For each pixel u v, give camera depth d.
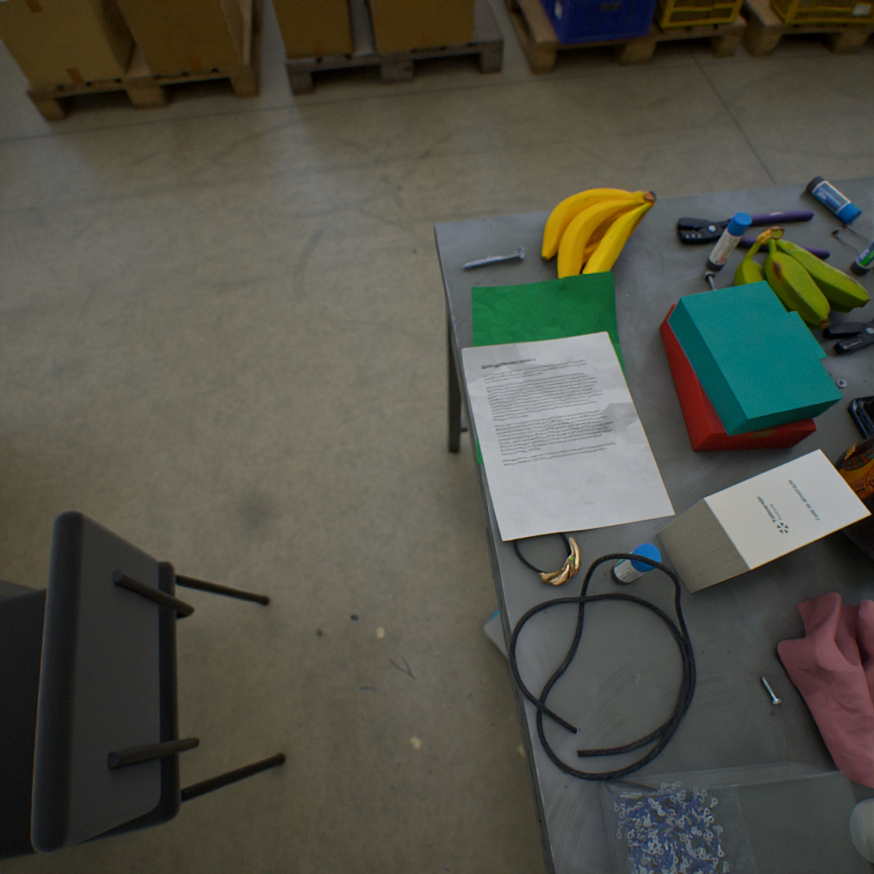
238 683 1.340
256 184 2.184
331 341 1.811
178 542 1.509
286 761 1.260
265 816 1.212
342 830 1.196
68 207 2.157
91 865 1.176
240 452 1.632
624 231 0.767
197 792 0.929
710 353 0.624
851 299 0.707
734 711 0.544
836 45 2.487
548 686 0.554
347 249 2.002
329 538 1.502
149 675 0.793
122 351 1.818
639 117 2.315
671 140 2.239
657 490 0.653
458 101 2.400
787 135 2.237
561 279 0.780
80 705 0.601
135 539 1.517
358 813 1.209
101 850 1.189
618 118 2.315
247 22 2.497
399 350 1.786
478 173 2.175
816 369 0.608
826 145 2.203
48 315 1.901
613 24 2.285
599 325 0.764
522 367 0.736
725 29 2.397
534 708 0.551
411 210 2.087
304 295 1.906
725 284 0.798
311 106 2.415
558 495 0.654
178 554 1.494
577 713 0.548
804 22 2.365
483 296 0.799
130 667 0.738
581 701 0.552
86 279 1.974
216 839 1.194
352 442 1.636
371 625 1.394
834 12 2.337
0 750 0.877
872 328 0.737
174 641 0.969
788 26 2.390
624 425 0.694
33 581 1.470
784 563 0.610
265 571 1.465
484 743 1.265
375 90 2.456
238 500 1.561
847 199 0.839
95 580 0.687
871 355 0.734
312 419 1.676
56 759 0.554
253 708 1.313
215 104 2.445
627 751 0.527
